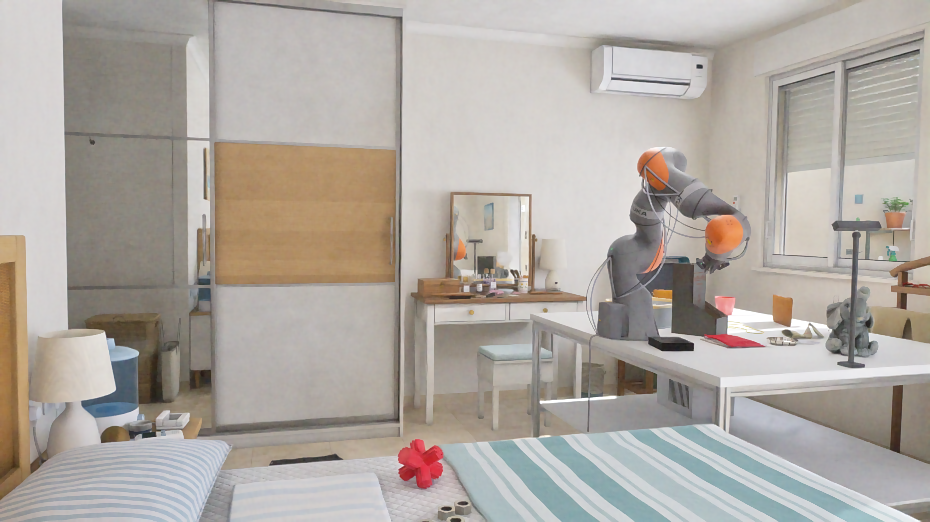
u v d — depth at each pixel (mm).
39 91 1783
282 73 3473
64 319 1985
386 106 3628
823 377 2189
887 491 2417
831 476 2558
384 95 3622
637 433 1895
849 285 3645
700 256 4861
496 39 4352
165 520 1095
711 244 2397
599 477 1575
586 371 4394
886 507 1418
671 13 3953
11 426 1509
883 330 3086
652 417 3333
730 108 4607
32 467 1680
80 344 1633
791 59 4040
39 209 1781
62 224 1968
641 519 1350
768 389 2151
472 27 4250
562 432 3811
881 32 3434
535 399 3570
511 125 4419
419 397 4271
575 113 4538
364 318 3655
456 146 4325
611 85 4437
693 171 4808
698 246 4852
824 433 3102
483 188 4389
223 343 3464
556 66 4483
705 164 4832
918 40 3315
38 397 1604
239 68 3416
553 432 3809
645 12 3940
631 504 1423
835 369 2215
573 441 1825
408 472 1530
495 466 1640
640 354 2520
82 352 1634
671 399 3478
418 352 4254
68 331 1745
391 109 3636
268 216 3491
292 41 3479
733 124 4576
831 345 2494
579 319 3362
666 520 1347
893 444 3197
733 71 4575
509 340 4494
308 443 3568
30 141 1718
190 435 1949
